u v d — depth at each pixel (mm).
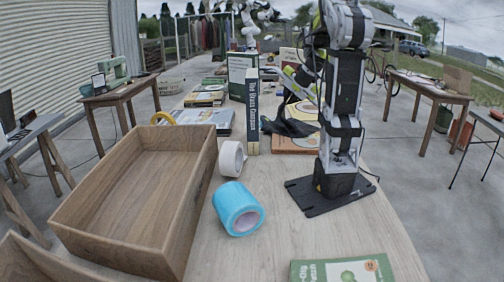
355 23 328
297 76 695
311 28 525
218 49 5702
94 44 3481
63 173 1314
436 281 754
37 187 1530
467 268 726
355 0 371
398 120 2809
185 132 662
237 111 1023
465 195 1294
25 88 1953
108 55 4011
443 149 2014
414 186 1537
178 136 669
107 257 290
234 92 1143
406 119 2842
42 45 2146
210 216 458
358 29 332
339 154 455
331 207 453
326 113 448
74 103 3117
